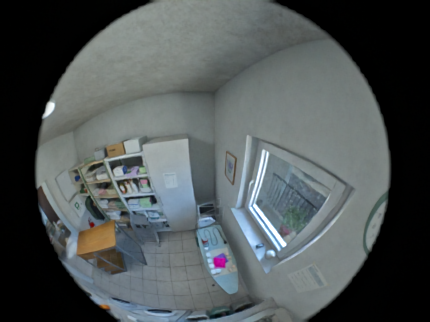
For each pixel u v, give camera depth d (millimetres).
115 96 613
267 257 557
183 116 1408
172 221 1670
